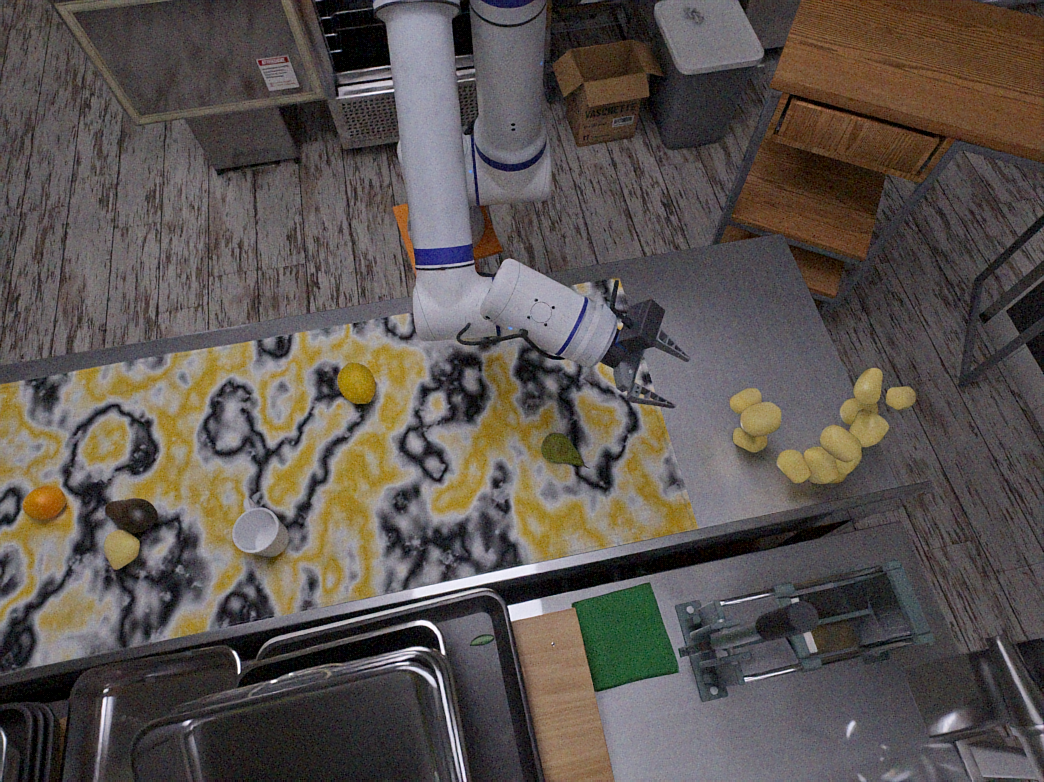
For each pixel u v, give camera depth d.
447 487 1.335
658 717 1.159
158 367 1.451
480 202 1.526
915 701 1.059
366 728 0.746
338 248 2.637
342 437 1.379
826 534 1.575
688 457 1.365
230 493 1.328
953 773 1.123
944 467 2.249
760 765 1.128
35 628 1.219
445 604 1.052
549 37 2.691
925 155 1.672
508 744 0.982
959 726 1.037
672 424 1.396
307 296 2.539
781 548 1.285
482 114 1.310
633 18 2.691
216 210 2.718
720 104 2.658
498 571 1.168
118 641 1.210
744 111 2.963
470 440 1.377
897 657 1.201
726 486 1.338
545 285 0.967
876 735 1.147
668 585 1.255
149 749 0.682
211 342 1.479
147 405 1.412
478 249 1.680
